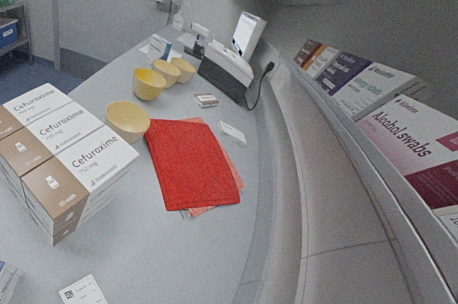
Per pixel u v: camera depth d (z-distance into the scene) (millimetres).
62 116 258
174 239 301
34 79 1994
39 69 2085
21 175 224
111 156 221
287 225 150
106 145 228
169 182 343
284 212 172
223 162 339
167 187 342
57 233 264
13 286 278
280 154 228
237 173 324
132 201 346
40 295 295
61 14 1400
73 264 311
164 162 361
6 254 333
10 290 269
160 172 358
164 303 255
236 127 395
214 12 501
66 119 254
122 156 219
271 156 261
